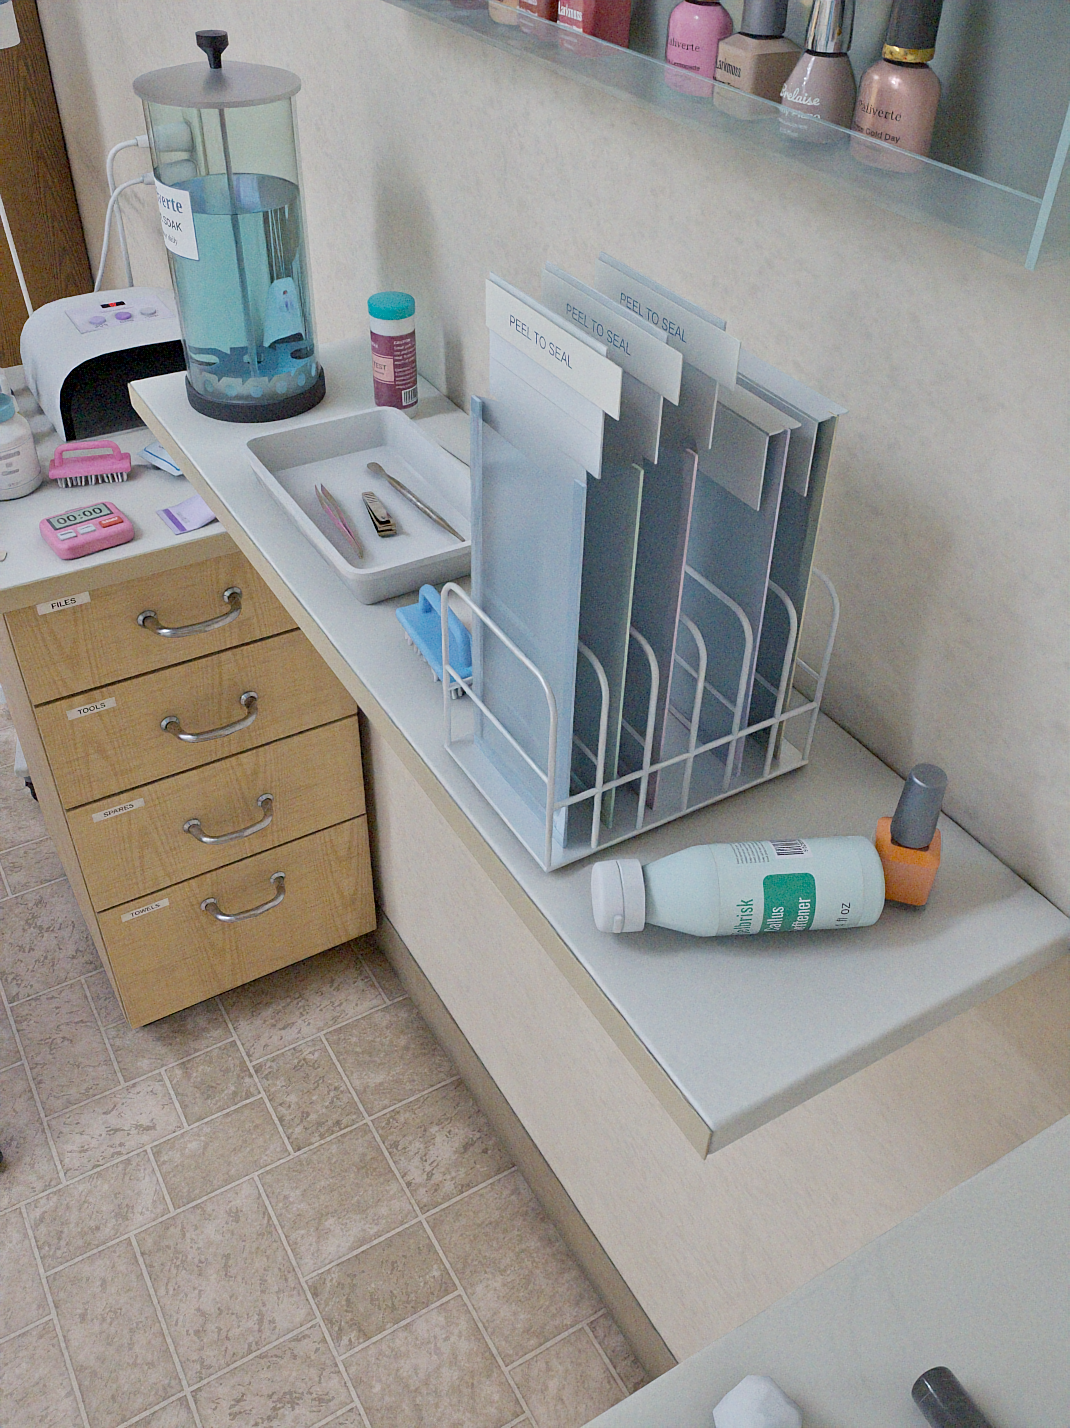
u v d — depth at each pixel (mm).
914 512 600
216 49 840
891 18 477
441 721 692
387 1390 1326
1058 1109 644
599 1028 1161
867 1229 851
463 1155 1542
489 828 627
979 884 606
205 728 1366
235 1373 1336
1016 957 571
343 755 1498
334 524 848
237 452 929
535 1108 1405
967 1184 548
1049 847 592
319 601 780
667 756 663
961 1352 492
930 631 616
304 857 1564
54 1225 1458
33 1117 1567
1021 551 550
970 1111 709
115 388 1431
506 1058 1440
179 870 1466
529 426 520
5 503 1233
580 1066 1237
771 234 625
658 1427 467
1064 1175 552
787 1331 496
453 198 902
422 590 723
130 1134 1552
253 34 1133
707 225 666
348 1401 1317
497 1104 1517
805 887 552
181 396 999
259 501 873
